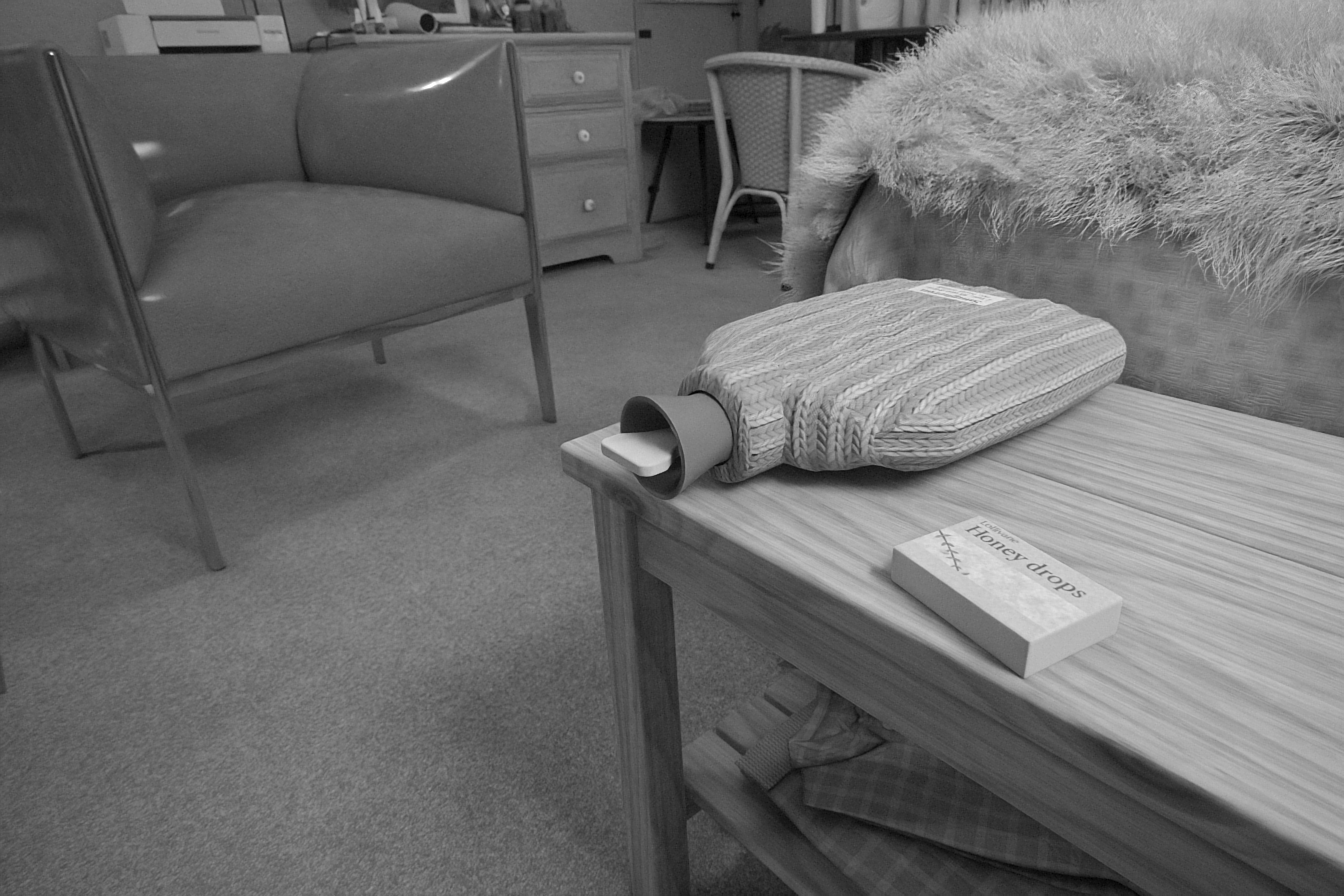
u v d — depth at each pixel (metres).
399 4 2.342
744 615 0.465
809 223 0.822
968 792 0.598
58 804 0.821
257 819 0.796
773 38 3.751
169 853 0.765
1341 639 0.329
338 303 1.247
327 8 2.581
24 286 1.275
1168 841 0.305
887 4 2.650
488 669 0.985
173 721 0.923
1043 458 0.484
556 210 2.735
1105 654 0.326
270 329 1.177
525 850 0.755
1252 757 0.276
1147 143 0.533
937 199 0.715
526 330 2.264
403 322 1.358
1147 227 0.573
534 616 1.077
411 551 1.234
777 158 2.535
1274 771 0.271
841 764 0.629
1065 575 0.344
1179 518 0.419
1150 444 0.496
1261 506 0.426
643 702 0.582
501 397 1.805
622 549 0.530
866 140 0.712
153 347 1.071
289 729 0.905
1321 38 0.510
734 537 0.417
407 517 1.330
